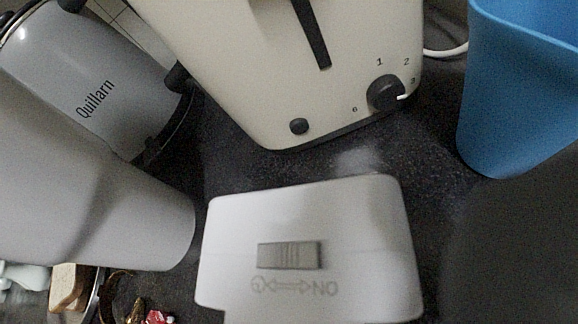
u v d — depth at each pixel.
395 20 0.094
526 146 0.064
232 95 0.119
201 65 0.103
